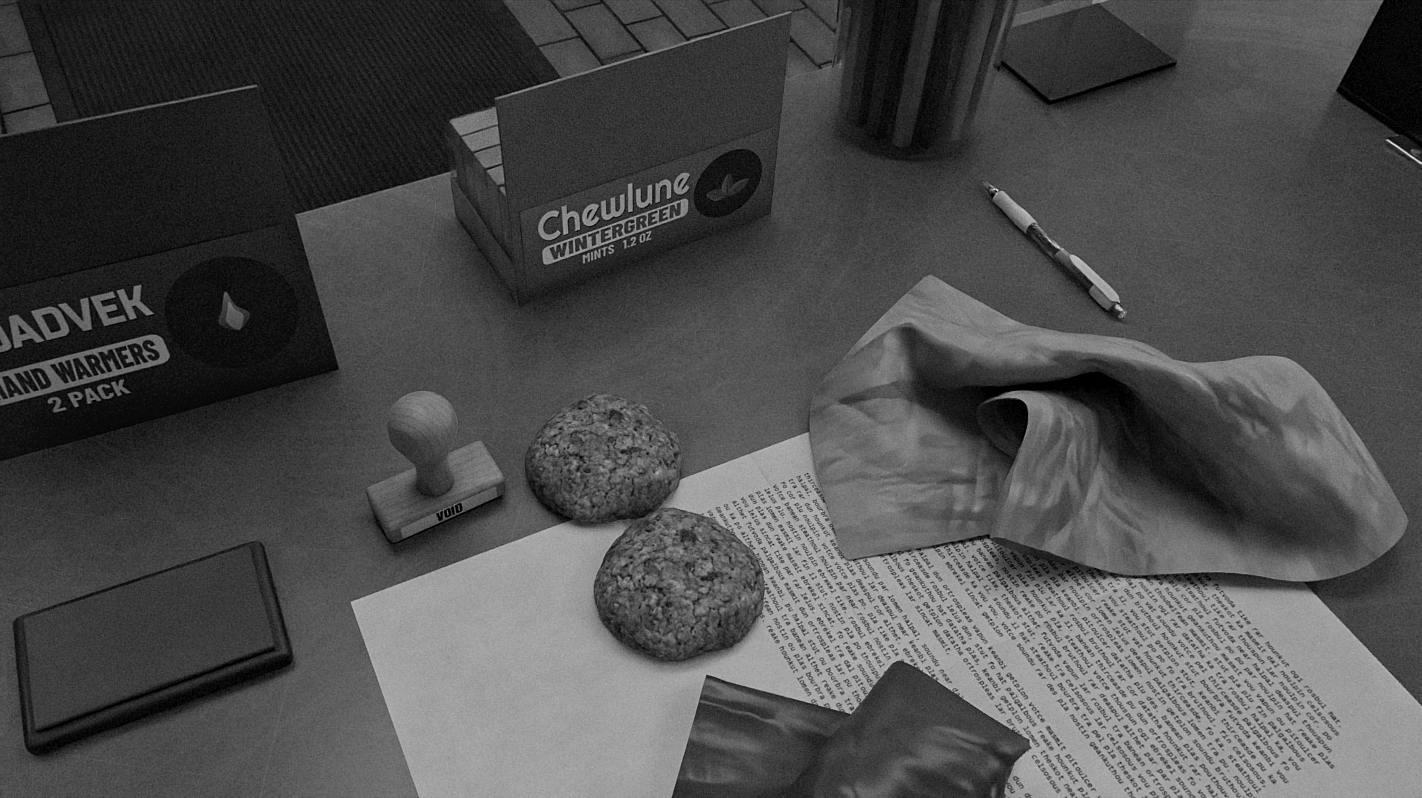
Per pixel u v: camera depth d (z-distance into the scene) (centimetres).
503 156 60.2
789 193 76.1
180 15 249.6
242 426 61.7
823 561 57.6
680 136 65.8
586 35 252.2
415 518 56.4
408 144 223.8
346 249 70.9
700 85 64.0
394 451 61.0
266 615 53.0
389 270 69.9
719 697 51.3
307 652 53.3
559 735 51.1
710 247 72.4
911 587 56.8
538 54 246.0
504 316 67.8
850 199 75.9
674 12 259.6
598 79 60.0
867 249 72.8
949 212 75.5
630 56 247.6
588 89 60.1
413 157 221.3
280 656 52.1
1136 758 51.5
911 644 54.7
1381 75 82.6
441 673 52.8
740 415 63.6
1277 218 76.4
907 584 56.9
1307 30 91.7
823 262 71.9
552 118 60.2
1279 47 90.0
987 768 47.5
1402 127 82.6
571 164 63.0
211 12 250.8
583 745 50.9
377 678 52.5
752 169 70.8
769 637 54.7
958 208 75.8
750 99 66.7
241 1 254.1
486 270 70.2
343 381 64.0
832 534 58.6
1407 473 62.8
